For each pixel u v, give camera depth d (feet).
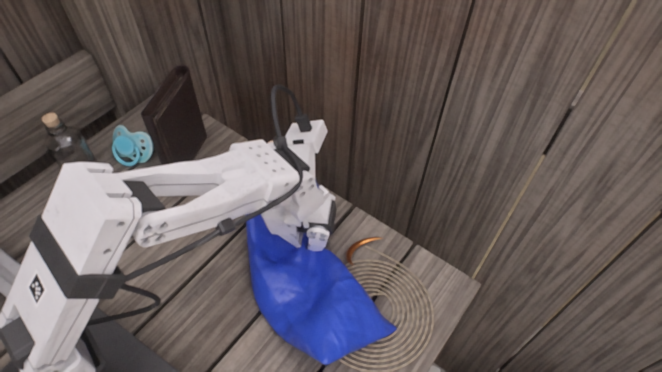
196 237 1.851
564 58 1.712
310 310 1.583
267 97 3.075
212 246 1.829
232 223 1.140
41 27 2.010
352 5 2.148
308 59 2.579
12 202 1.938
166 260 1.047
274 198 1.224
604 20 1.552
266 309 1.645
